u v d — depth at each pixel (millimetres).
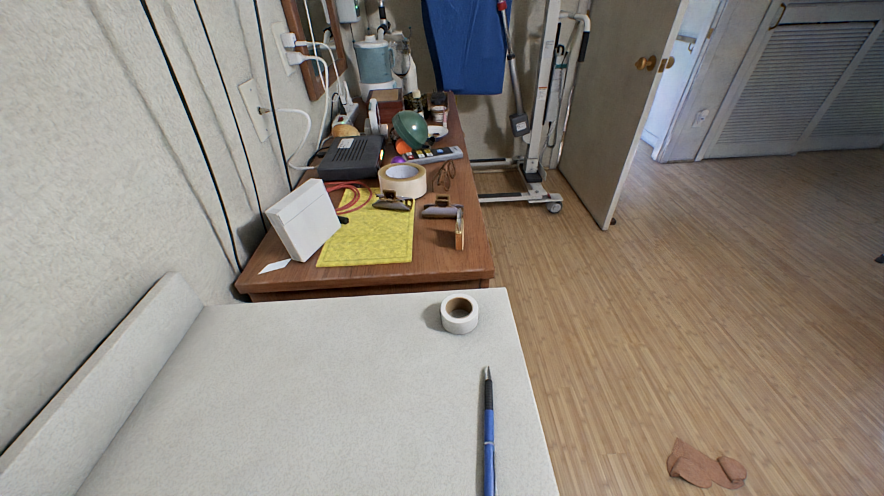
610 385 1273
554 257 1865
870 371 1292
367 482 297
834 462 1056
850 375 1281
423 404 350
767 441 1108
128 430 337
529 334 1465
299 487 295
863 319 1484
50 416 281
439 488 292
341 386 368
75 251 337
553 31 1736
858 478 1022
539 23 2069
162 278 413
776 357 1348
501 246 1953
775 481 1021
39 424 276
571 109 2389
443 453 313
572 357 1371
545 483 293
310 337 421
